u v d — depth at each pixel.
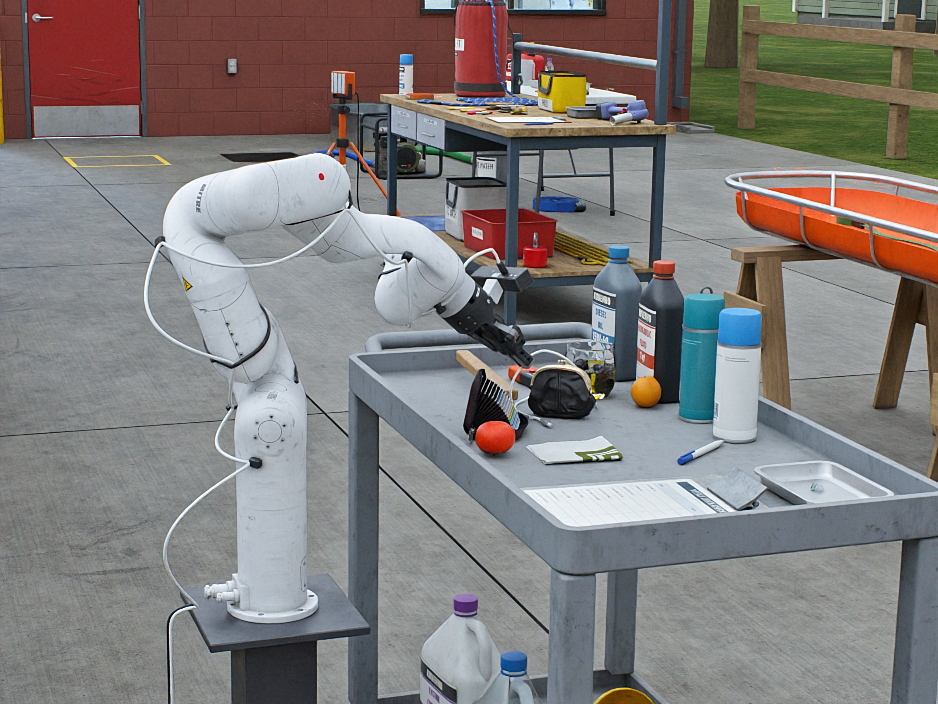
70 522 4.698
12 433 5.562
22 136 14.434
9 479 5.074
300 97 15.140
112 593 4.180
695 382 2.719
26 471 5.155
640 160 13.601
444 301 2.590
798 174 6.062
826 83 14.821
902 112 13.909
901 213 5.819
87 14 14.400
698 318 2.698
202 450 5.405
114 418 5.762
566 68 15.901
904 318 5.909
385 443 5.516
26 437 5.518
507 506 2.258
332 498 4.945
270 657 2.352
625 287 2.961
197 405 5.947
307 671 2.375
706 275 8.600
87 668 3.738
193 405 5.946
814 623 4.062
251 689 2.353
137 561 4.404
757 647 3.913
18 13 14.217
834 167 13.339
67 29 14.373
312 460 5.316
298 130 15.196
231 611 2.357
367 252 2.414
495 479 2.296
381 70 15.329
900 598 2.313
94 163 12.824
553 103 7.625
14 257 8.792
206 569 4.354
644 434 2.665
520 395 2.892
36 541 4.542
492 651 2.923
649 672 3.765
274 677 2.360
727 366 2.601
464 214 7.695
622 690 3.013
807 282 8.454
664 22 7.054
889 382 6.015
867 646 3.929
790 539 2.187
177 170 12.484
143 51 14.606
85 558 4.420
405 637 3.938
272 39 14.952
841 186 12.187
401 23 15.299
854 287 8.342
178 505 4.859
